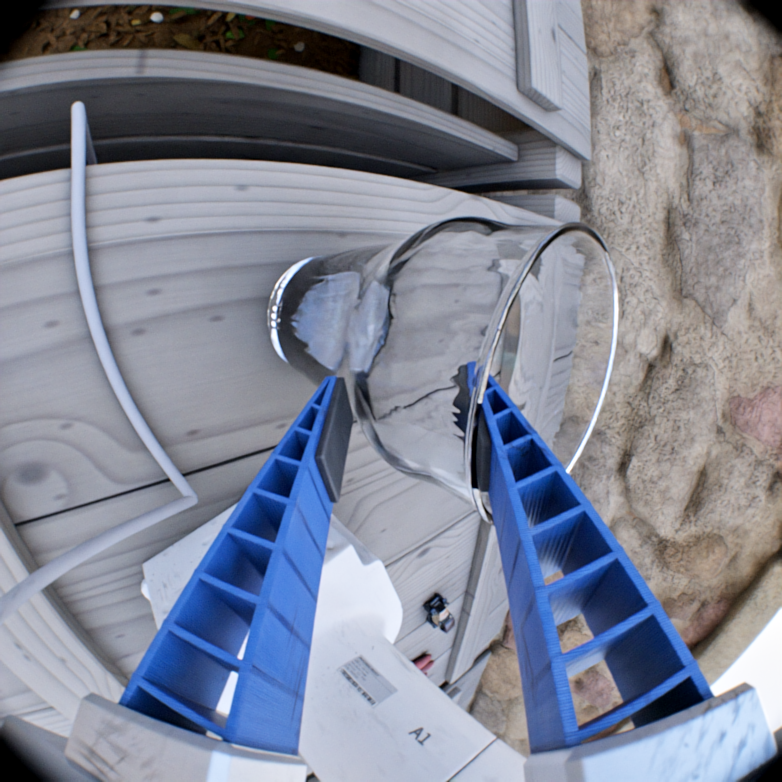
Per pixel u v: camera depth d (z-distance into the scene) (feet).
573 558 0.180
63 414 0.396
